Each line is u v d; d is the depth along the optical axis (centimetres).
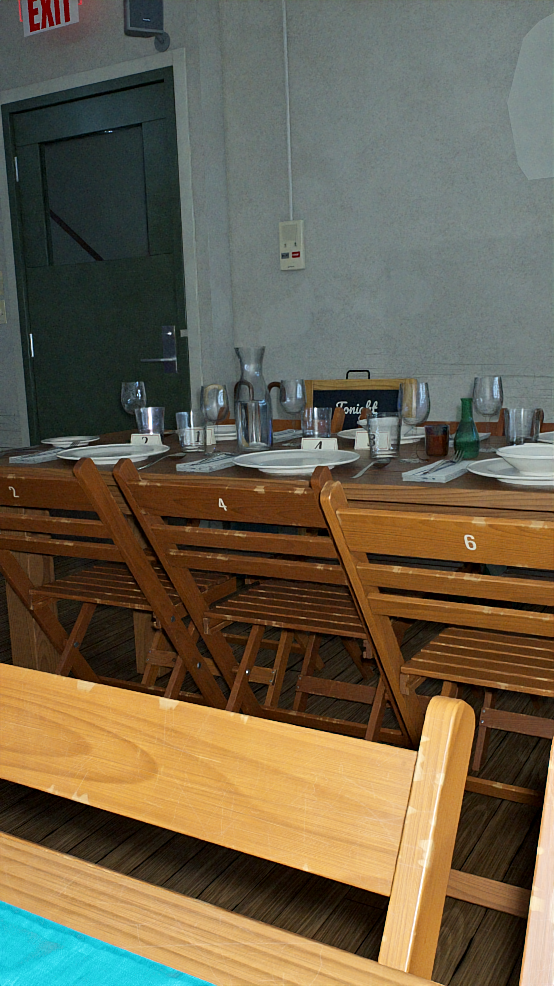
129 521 276.0
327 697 260.2
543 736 208.5
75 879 46.2
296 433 247.9
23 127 421.3
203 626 198.0
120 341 414.3
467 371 352.3
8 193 429.7
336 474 179.1
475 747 225.2
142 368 410.6
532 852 179.0
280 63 369.4
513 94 326.3
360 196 362.0
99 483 178.7
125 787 63.3
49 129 413.8
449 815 51.9
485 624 138.4
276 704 249.0
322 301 378.2
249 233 390.0
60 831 193.7
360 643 304.8
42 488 183.0
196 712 63.2
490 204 337.1
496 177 334.3
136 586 220.4
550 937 44.2
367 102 353.9
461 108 336.4
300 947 40.3
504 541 123.9
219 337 392.6
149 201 393.2
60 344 432.7
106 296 413.9
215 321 389.2
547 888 45.1
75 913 43.4
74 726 67.5
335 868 54.3
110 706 66.7
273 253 385.8
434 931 50.8
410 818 50.5
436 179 345.6
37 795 209.8
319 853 55.2
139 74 381.9
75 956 40.2
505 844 182.2
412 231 353.8
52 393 440.6
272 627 325.5
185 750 62.3
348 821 55.1
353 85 355.6
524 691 149.2
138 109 387.9
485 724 215.6
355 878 53.6
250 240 390.3
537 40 319.2
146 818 61.6
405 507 175.6
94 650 308.4
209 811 59.6
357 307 370.8
